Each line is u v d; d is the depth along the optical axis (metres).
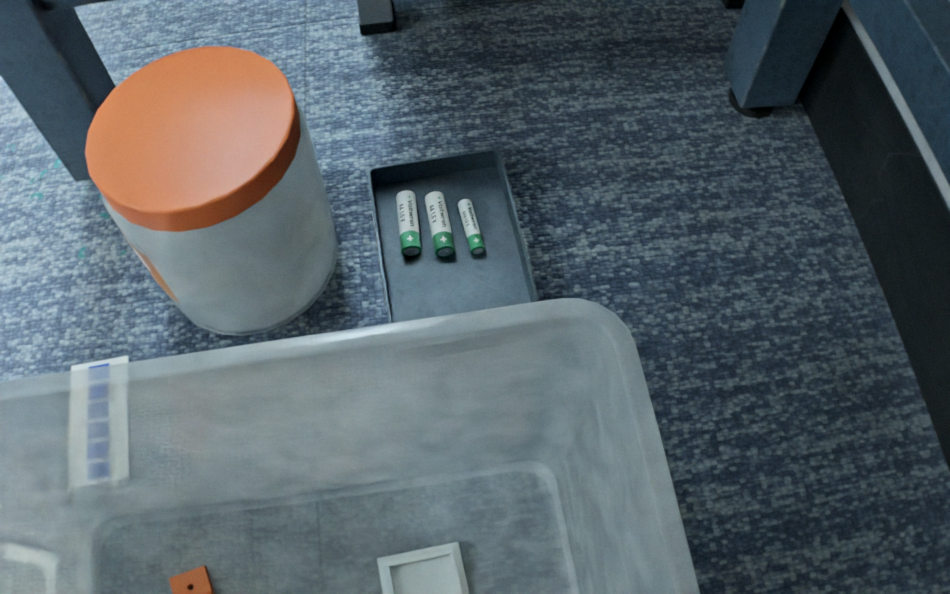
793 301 0.527
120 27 0.669
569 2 0.671
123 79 0.636
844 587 0.435
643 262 0.543
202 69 0.431
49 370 0.508
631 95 0.617
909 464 0.470
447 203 0.565
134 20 0.673
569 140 0.594
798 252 0.546
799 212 0.563
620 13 0.664
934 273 0.465
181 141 0.405
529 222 0.559
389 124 0.604
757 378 0.500
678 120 0.604
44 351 0.514
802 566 0.442
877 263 0.532
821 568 0.441
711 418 0.488
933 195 0.455
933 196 0.455
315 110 0.612
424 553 0.444
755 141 0.595
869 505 0.458
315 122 0.606
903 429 0.481
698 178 0.577
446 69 0.631
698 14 0.665
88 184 0.583
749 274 0.538
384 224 0.557
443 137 0.597
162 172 0.396
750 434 0.482
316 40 0.651
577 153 0.588
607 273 0.539
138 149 0.404
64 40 0.453
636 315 0.523
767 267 0.540
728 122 0.604
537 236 0.553
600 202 0.567
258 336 0.519
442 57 0.638
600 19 0.660
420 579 0.437
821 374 0.501
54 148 0.522
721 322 0.520
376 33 0.650
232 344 0.516
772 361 0.506
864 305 0.525
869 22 0.406
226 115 0.413
